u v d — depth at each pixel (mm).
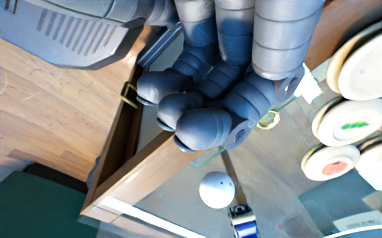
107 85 1167
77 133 1324
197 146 79
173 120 94
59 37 770
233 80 108
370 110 209
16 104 1169
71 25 753
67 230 1280
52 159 1418
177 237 373
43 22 741
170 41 751
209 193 231
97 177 336
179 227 393
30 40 769
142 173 266
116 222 321
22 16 732
